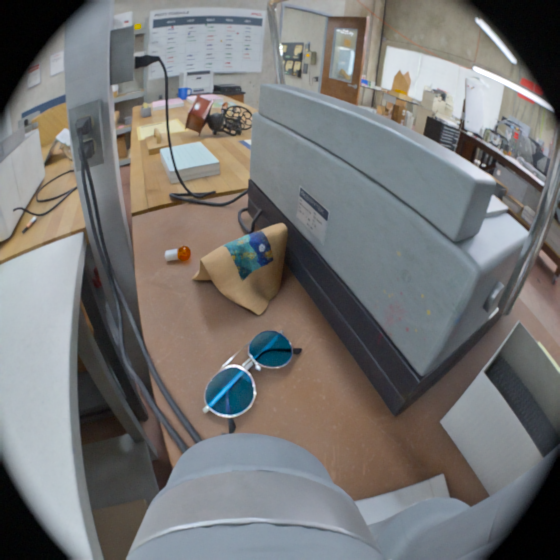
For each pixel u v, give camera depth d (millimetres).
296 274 436
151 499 731
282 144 386
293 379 333
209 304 406
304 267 411
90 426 1034
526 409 249
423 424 294
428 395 323
